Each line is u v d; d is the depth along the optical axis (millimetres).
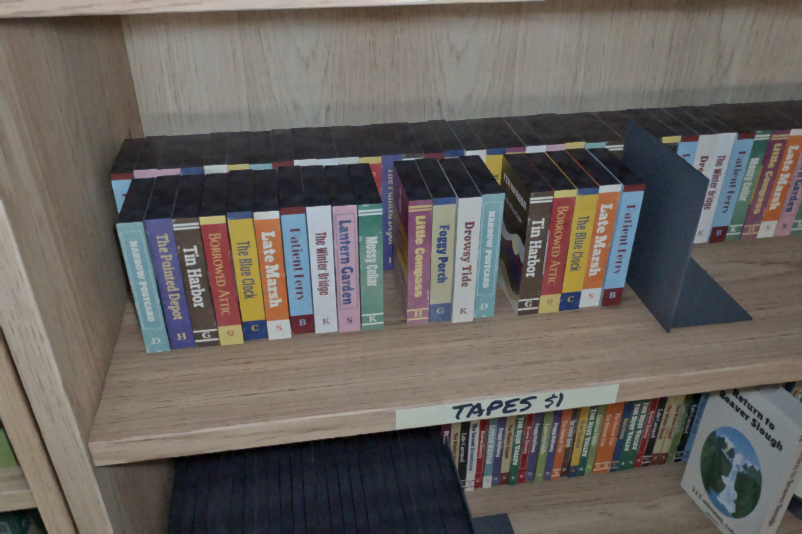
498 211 504
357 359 509
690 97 784
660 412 792
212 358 509
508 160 546
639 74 758
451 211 498
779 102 666
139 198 487
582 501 794
